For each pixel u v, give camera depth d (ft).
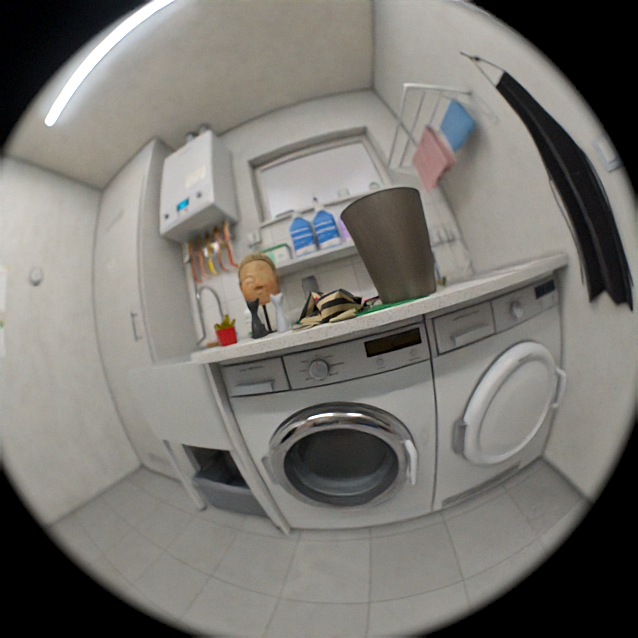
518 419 1.083
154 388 1.921
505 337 1.282
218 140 3.241
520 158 0.984
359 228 1.662
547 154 0.556
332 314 1.497
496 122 0.981
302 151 3.822
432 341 1.451
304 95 3.265
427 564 0.647
